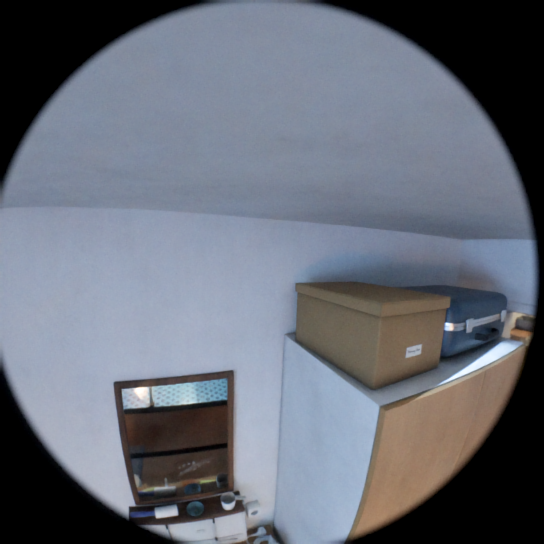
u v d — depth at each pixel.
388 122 0.243
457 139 0.254
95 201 0.689
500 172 0.320
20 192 0.517
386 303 0.596
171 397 0.928
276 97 0.215
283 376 1.078
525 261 1.092
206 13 0.120
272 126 0.271
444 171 0.363
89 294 0.809
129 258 0.845
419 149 0.298
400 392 0.605
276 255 1.037
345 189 0.524
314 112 0.237
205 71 0.179
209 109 0.237
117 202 0.713
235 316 1.000
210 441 1.001
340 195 0.579
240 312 1.006
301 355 0.922
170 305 0.909
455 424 0.668
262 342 1.053
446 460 0.691
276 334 1.072
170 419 0.934
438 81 0.163
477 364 0.742
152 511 0.878
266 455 1.118
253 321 1.029
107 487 0.870
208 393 0.978
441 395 0.611
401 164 0.357
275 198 0.637
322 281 1.128
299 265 1.079
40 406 0.766
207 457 1.003
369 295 0.710
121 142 0.307
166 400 0.922
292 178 0.464
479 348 0.887
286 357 1.049
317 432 0.804
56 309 0.773
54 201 0.662
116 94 0.201
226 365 1.006
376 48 0.143
